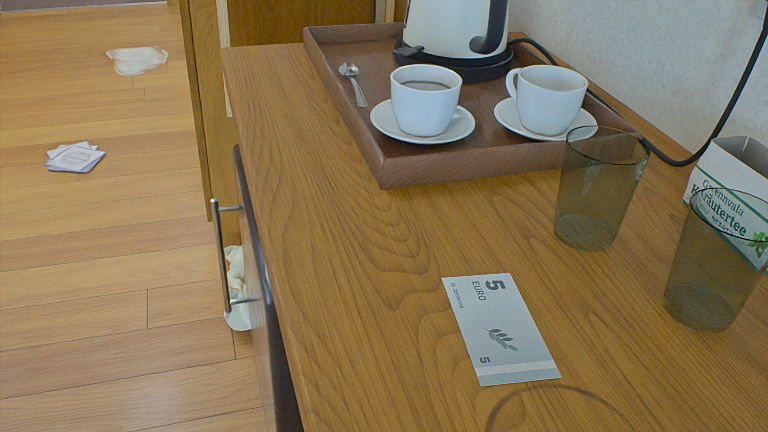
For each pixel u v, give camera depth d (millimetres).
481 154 666
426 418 420
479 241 589
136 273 1676
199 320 1542
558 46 1028
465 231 601
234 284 1547
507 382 447
